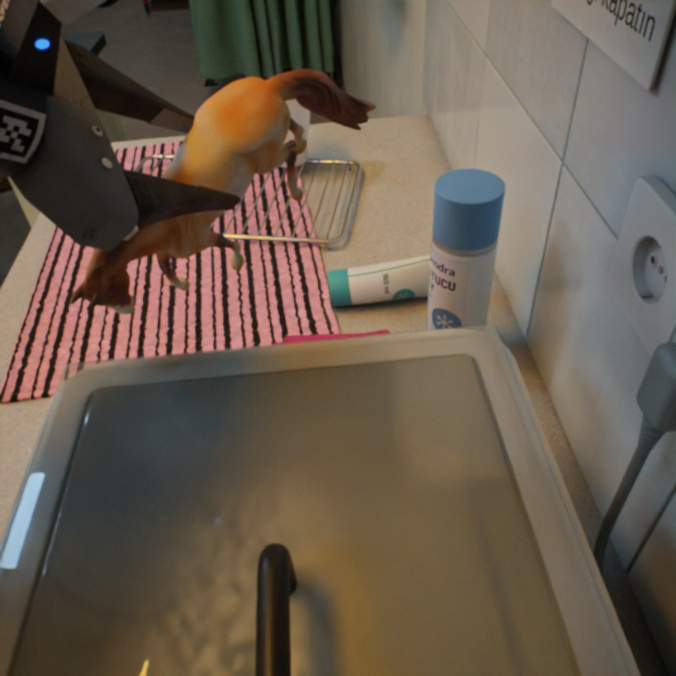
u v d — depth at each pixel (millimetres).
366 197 858
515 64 585
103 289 356
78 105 295
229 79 3360
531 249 589
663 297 345
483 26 674
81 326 688
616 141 405
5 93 249
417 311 679
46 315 706
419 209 828
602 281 445
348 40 2706
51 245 811
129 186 297
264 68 3100
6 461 563
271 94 387
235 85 388
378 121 1032
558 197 512
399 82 1356
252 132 377
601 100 420
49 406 352
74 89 298
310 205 852
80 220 285
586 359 486
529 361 614
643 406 316
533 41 534
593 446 488
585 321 481
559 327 537
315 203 855
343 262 752
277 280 726
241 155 384
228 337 660
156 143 1022
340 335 642
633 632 423
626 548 446
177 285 488
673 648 392
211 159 382
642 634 422
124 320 691
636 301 376
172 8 4789
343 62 3183
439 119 949
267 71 3097
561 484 295
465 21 745
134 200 294
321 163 914
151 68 3848
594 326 466
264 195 871
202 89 3545
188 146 386
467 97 771
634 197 367
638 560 430
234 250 479
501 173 660
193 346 653
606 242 433
